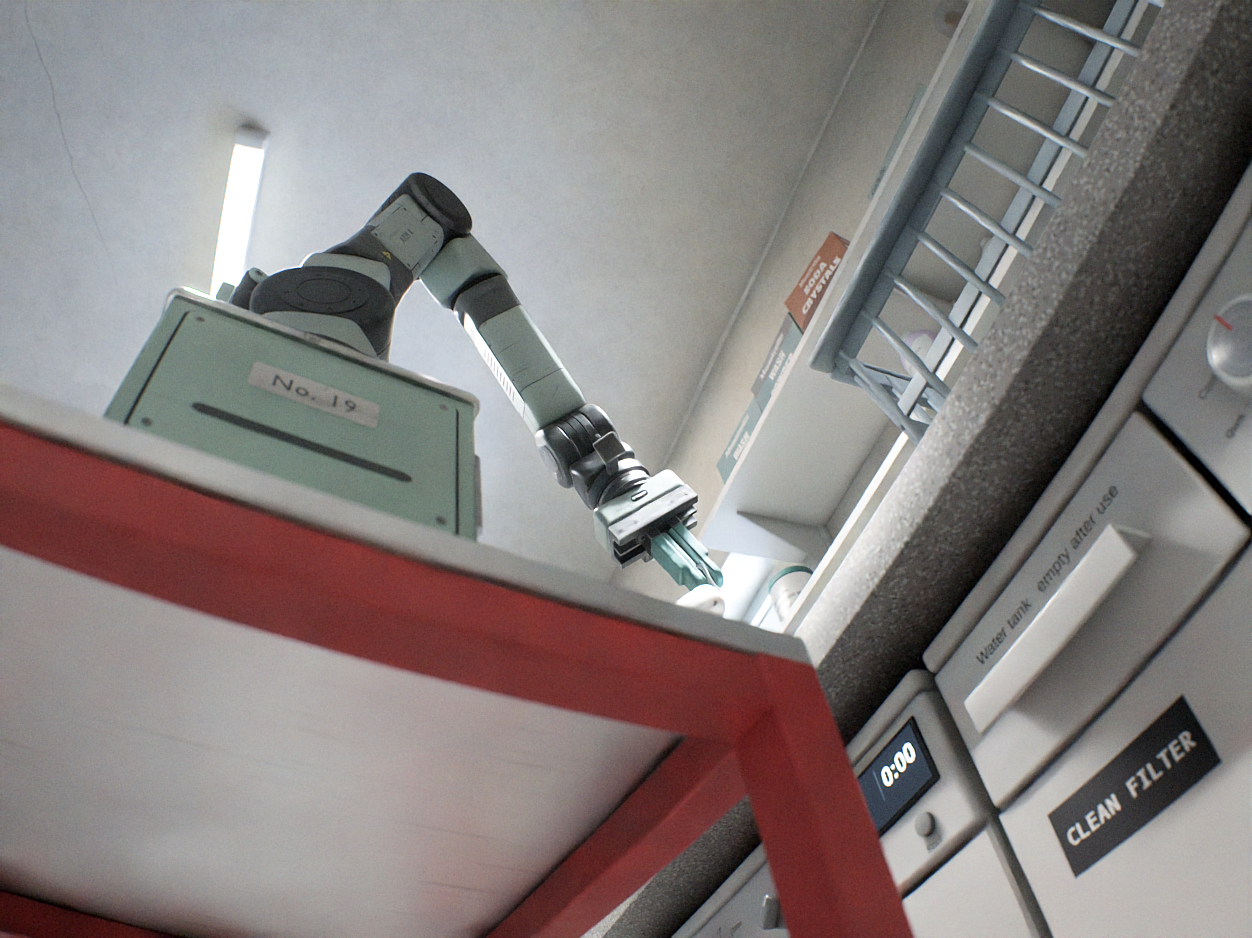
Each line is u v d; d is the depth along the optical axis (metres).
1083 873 0.374
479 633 0.283
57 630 0.290
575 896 0.418
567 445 0.913
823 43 1.886
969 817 0.457
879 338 1.460
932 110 1.215
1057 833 0.397
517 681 0.299
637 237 2.134
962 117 0.620
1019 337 0.438
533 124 1.913
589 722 0.369
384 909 0.458
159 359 0.414
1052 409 0.457
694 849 0.694
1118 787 0.370
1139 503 0.393
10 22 1.485
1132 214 0.386
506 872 0.446
